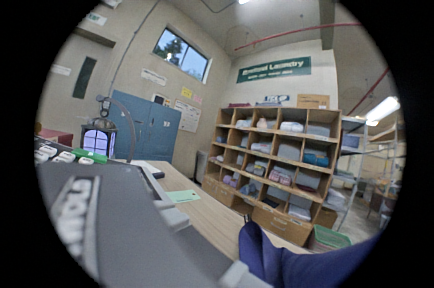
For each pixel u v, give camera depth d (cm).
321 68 115.2
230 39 178.4
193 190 28.0
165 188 25.3
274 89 166.1
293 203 125.9
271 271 7.2
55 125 58.6
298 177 128.1
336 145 77.4
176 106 165.9
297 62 139.1
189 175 214.5
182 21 129.3
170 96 155.8
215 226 16.7
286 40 143.7
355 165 369.5
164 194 11.8
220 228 16.4
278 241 14.3
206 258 5.6
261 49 185.6
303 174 124.5
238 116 173.4
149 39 107.1
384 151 264.6
